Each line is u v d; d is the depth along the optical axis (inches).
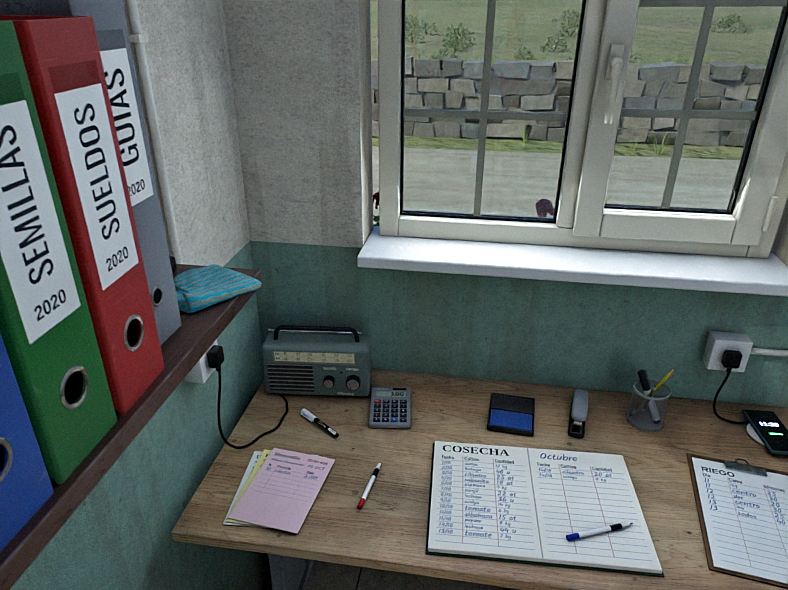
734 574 42.56
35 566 33.88
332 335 60.46
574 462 51.93
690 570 42.95
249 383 64.04
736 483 50.28
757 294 52.18
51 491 17.65
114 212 19.60
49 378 17.16
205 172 50.46
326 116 54.28
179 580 51.45
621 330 59.08
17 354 15.99
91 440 19.31
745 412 57.84
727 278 52.42
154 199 23.65
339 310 63.23
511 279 58.52
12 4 18.65
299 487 49.52
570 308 58.90
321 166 56.46
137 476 43.57
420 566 43.16
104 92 18.73
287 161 56.78
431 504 47.62
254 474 50.98
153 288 24.08
